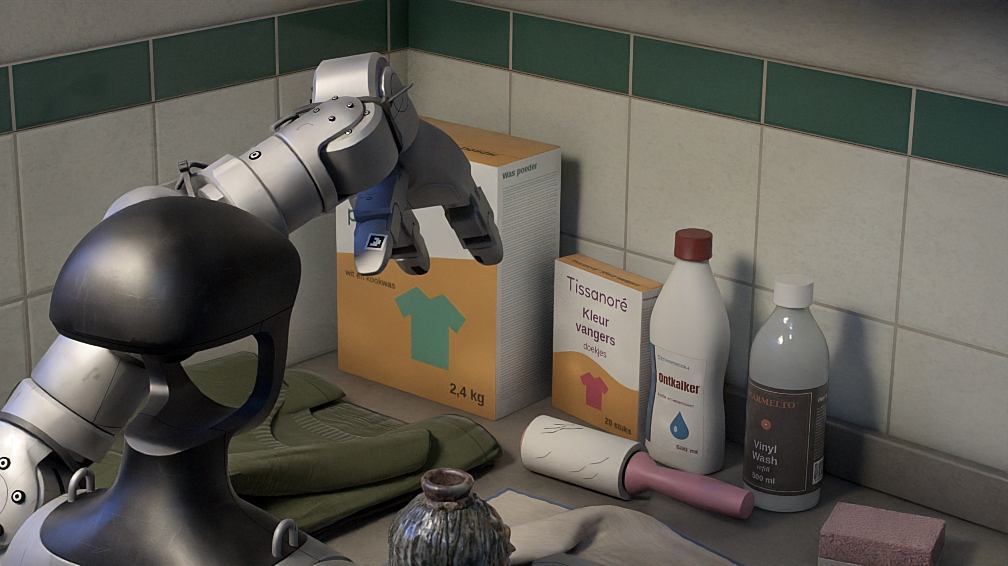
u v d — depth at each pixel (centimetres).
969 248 169.2
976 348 170.9
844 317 179.4
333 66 133.2
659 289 185.0
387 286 198.2
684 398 180.7
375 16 204.3
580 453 176.9
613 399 189.7
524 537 167.7
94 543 115.5
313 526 166.4
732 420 188.6
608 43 190.4
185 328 108.5
